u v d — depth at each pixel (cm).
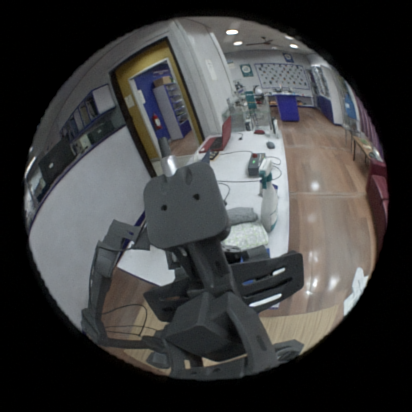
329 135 267.4
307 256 120.0
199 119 158.7
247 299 12.8
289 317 45.6
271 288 14.0
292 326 41.3
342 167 184.2
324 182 177.0
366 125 131.6
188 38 92.0
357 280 70.2
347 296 66.5
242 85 506.4
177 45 100.3
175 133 451.2
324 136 268.3
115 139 174.2
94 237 149.4
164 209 10.3
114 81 144.2
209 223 9.1
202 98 139.2
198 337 6.2
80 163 132.3
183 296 15.0
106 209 168.0
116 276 158.7
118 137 178.2
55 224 102.0
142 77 325.2
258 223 61.1
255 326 6.6
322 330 29.6
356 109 159.8
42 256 73.8
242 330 5.7
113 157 174.8
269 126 149.1
